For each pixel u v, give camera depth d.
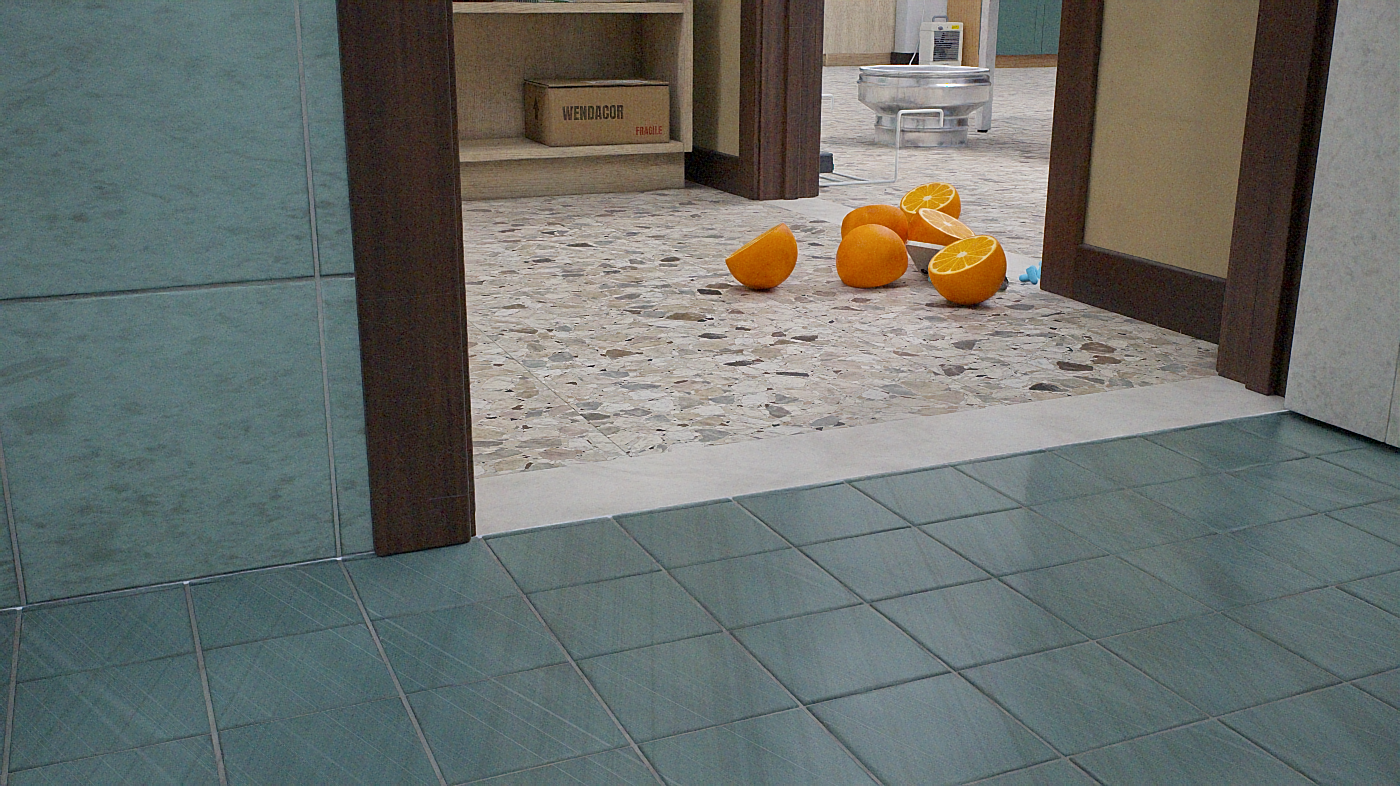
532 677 0.797
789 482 1.117
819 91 2.630
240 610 0.882
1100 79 1.713
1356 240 1.203
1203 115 1.561
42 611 0.879
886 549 0.984
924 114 3.538
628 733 0.740
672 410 1.309
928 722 0.750
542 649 0.832
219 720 0.749
